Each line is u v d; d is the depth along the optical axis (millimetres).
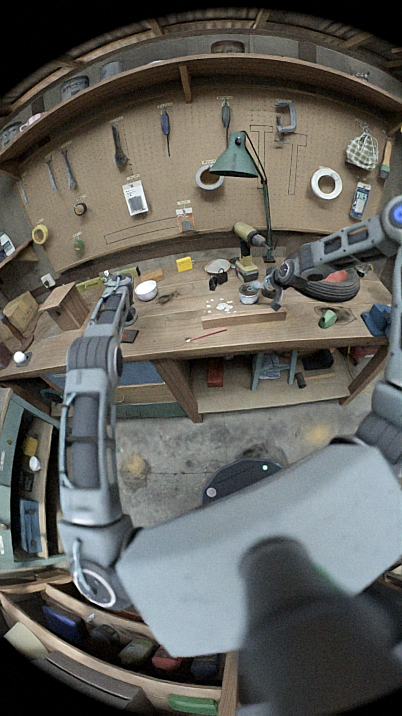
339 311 756
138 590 107
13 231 474
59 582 411
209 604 105
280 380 1333
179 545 148
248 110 340
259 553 121
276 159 535
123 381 822
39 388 1177
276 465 984
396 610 51
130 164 475
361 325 715
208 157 517
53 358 669
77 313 724
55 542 766
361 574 110
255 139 457
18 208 392
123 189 538
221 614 98
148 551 142
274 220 790
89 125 239
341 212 731
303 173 583
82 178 441
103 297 393
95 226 663
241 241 734
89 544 144
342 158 491
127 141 376
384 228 217
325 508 159
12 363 671
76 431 227
